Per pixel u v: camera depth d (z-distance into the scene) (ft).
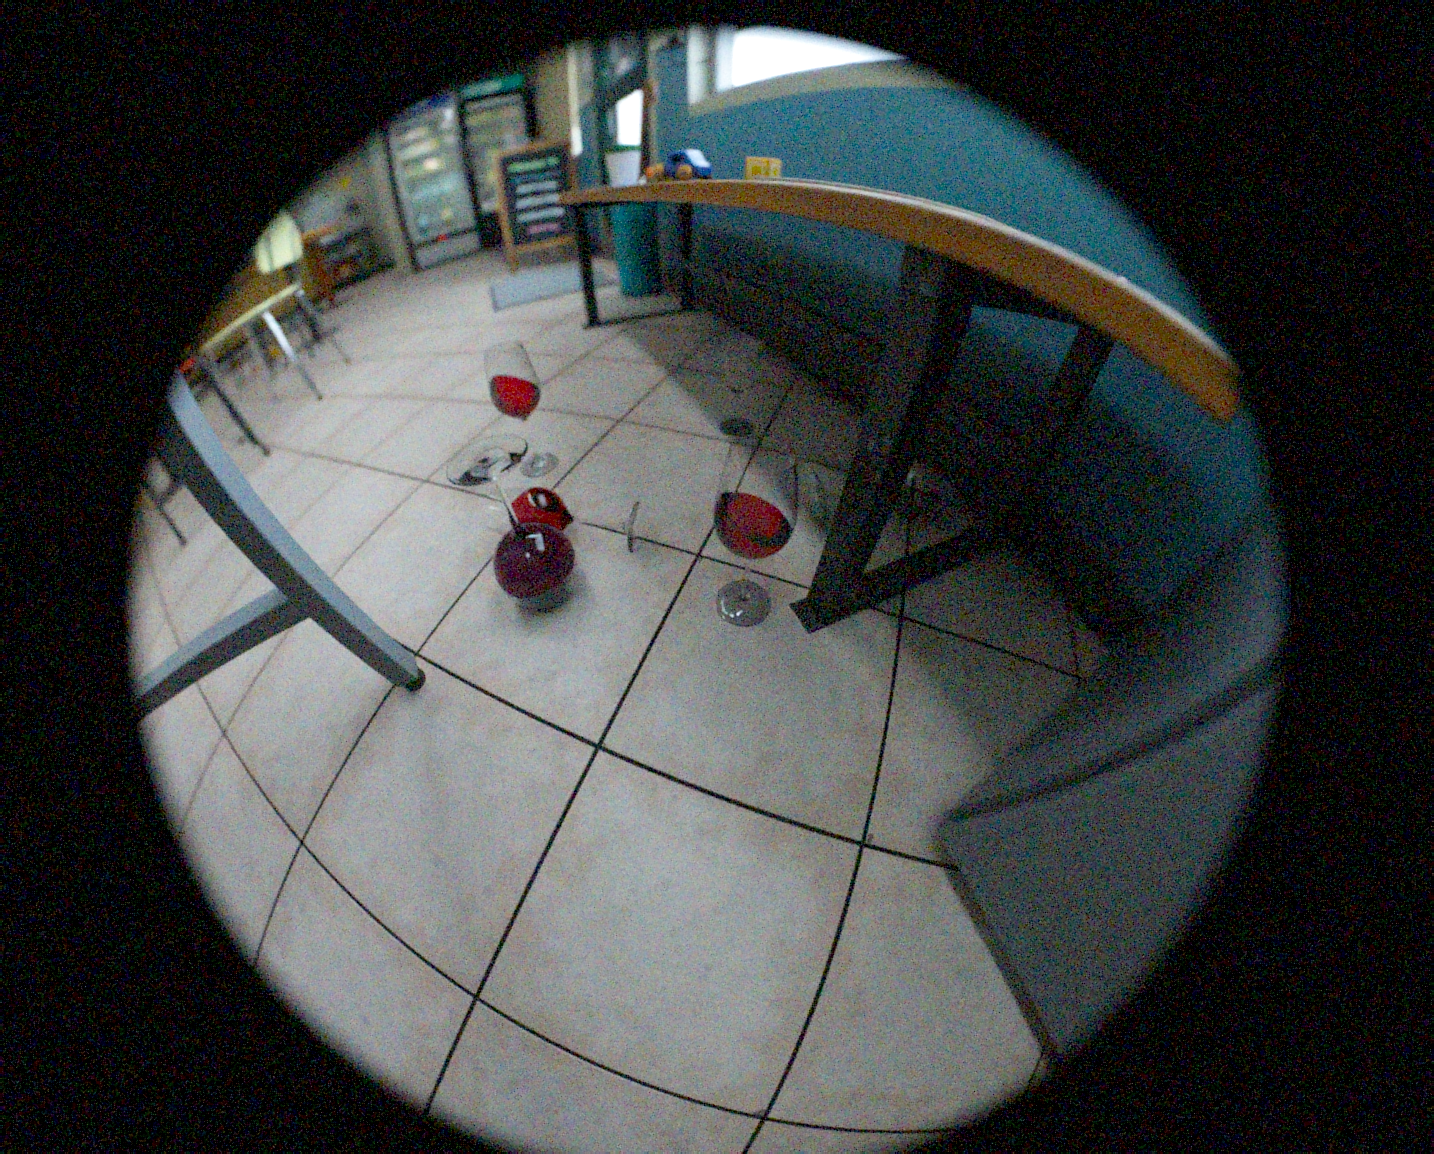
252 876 0.923
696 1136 0.643
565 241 6.330
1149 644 0.923
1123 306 0.334
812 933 1.055
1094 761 0.582
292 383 4.213
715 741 1.428
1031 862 0.712
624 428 2.598
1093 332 0.990
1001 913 0.834
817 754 1.399
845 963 0.992
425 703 1.472
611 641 1.661
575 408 2.783
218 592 1.797
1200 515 1.009
